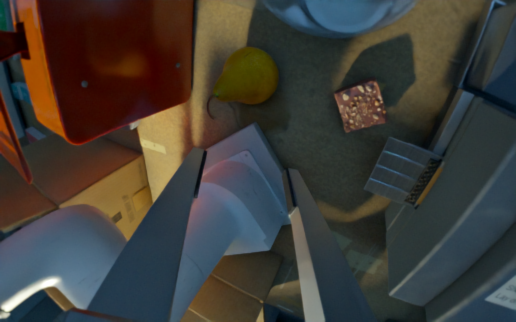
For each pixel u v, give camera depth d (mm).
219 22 286
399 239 233
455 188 159
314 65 268
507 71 135
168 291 65
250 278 407
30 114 715
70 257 145
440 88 219
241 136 343
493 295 127
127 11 201
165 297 63
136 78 249
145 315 57
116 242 183
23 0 132
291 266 472
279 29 262
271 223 337
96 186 391
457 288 158
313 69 271
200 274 242
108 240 176
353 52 243
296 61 275
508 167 109
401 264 205
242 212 312
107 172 415
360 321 74
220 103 349
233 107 343
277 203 367
